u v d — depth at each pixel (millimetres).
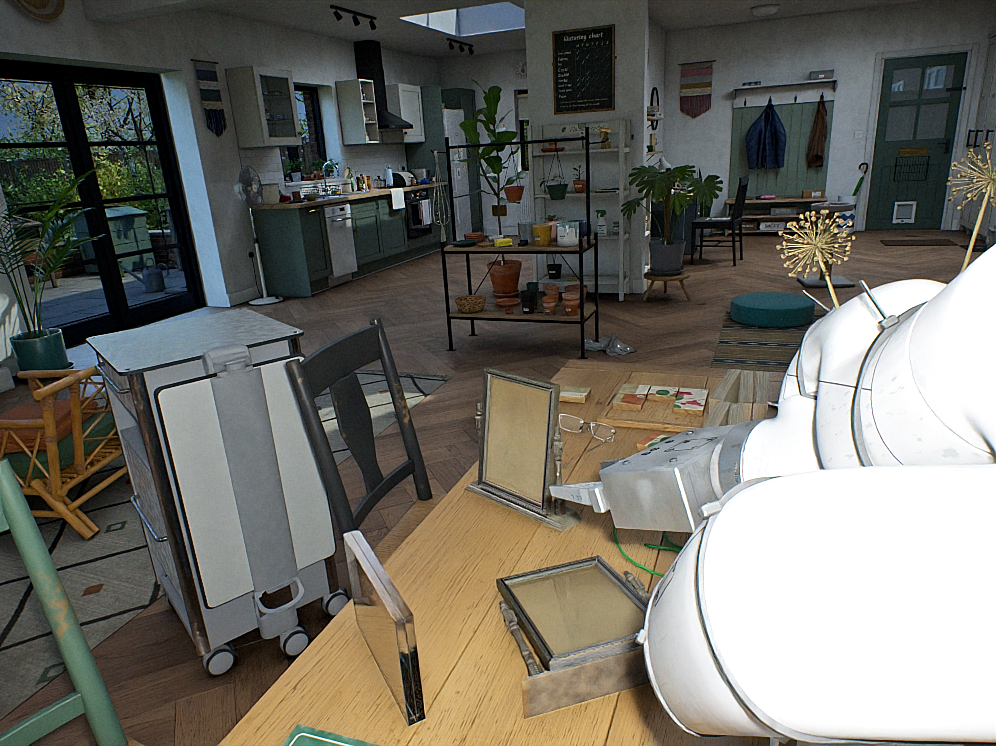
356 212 7829
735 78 8637
